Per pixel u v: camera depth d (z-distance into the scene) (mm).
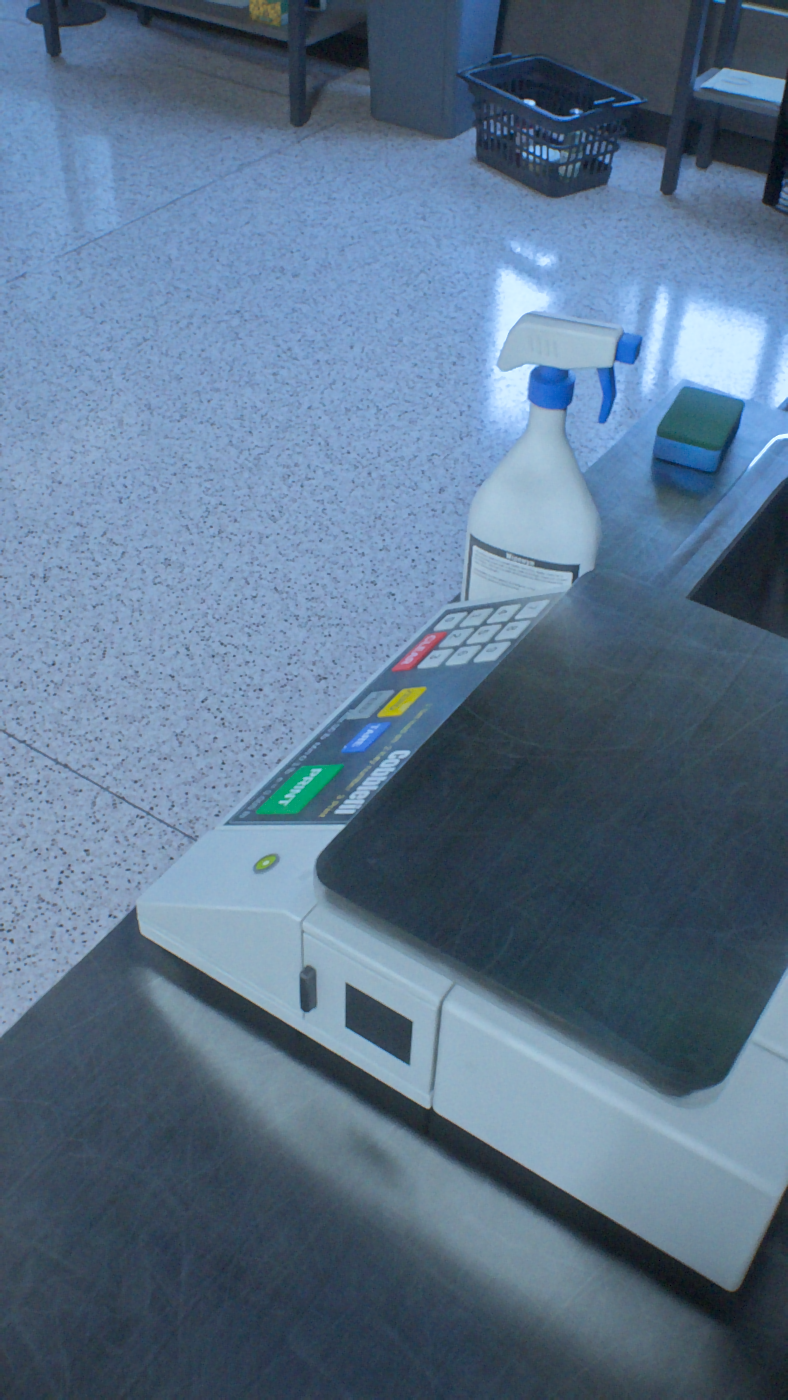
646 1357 678
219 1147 754
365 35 4706
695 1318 693
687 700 821
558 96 4166
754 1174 619
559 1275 707
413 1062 734
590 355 920
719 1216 649
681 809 754
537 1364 674
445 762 775
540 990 661
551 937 685
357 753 861
